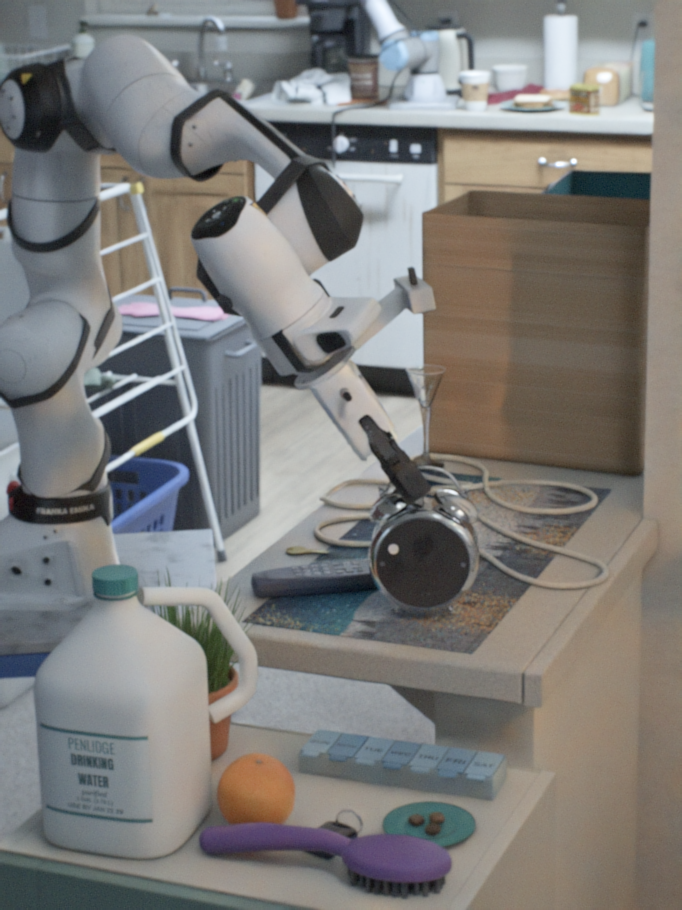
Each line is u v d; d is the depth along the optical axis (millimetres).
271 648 2140
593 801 2369
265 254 2020
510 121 5899
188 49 6914
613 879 2507
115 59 2269
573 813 2285
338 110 6082
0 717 4142
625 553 2354
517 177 5963
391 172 6117
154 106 2220
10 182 6631
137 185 4739
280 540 2424
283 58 6776
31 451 2566
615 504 2523
